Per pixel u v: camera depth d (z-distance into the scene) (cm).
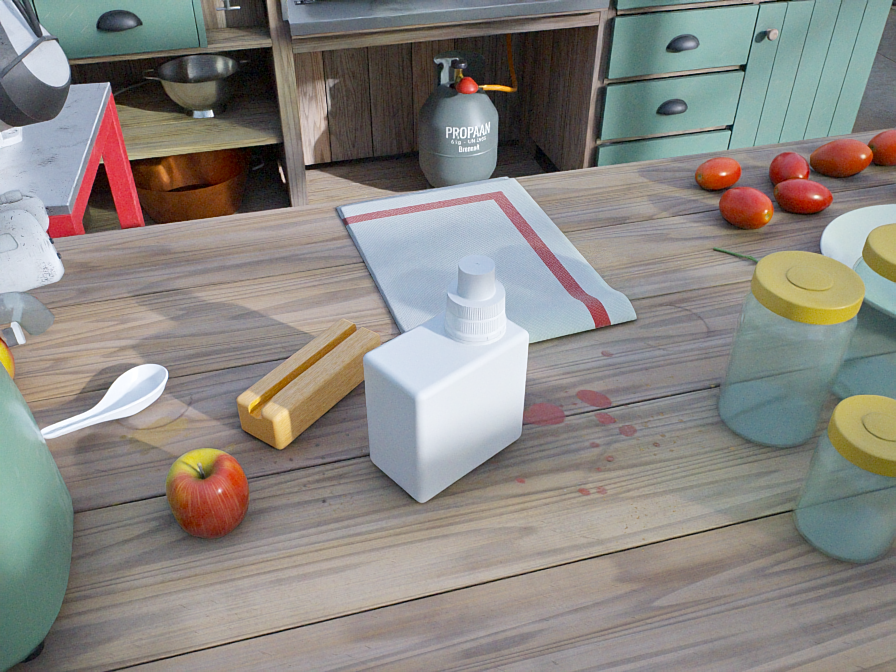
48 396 79.6
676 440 74.9
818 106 269.6
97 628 60.1
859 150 111.1
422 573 63.8
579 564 64.4
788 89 262.6
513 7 221.9
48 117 80.8
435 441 65.4
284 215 106.3
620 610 61.2
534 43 288.4
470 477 71.4
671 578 63.4
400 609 61.3
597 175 114.8
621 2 231.0
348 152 299.9
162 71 242.3
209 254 99.1
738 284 94.1
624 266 97.0
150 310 90.4
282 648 58.9
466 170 267.9
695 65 248.8
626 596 62.2
